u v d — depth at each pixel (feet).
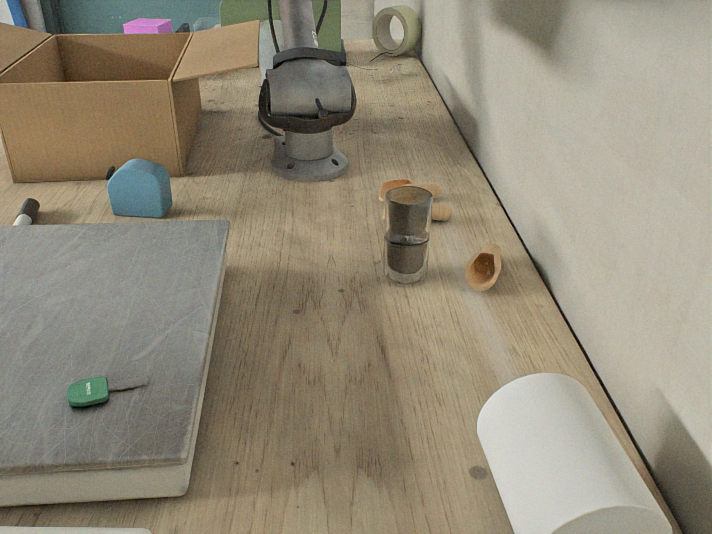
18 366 1.511
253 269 2.228
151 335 1.617
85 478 1.313
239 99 3.942
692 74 1.303
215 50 3.041
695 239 1.302
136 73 3.595
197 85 3.596
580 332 1.900
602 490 1.104
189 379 1.476
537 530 1.120
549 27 2.118
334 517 1.364
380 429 1.584
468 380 1.741
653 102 1.459
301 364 1.794
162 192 2.501
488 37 2.896
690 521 1.337
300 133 2.836
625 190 1.602
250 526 1.344
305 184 2.851
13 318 1.675
